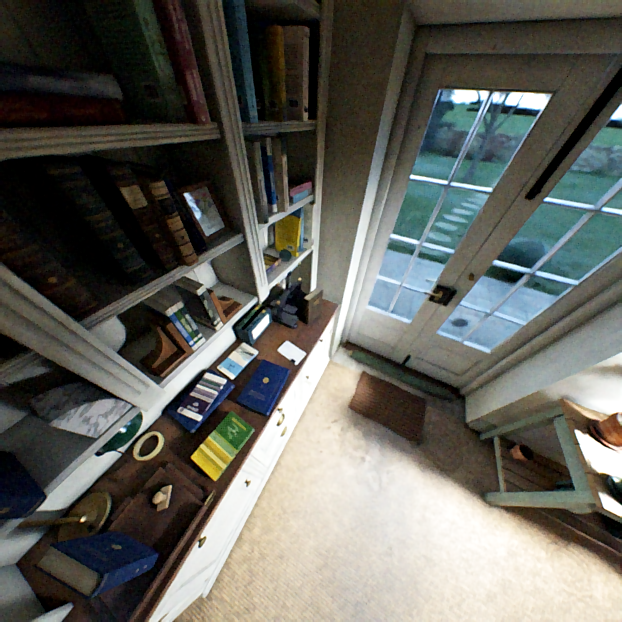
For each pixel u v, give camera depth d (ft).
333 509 4.304
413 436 5.331
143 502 2.215
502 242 3.489
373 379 6.396
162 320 1.755
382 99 2.374
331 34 2.122
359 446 5.132
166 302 1.735
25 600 1.753
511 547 4.064
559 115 2.454
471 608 3.533
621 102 2.240
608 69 2.152
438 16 2.170
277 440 4.373
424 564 3.848
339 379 6.362
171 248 1.537
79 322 1.185
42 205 1.323
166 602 2.175
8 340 1.024
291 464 4.800
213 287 2.825
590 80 2.229
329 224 3.699
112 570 1.492
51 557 1.467
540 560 3.964
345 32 2.180
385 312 5.781
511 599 3.623
